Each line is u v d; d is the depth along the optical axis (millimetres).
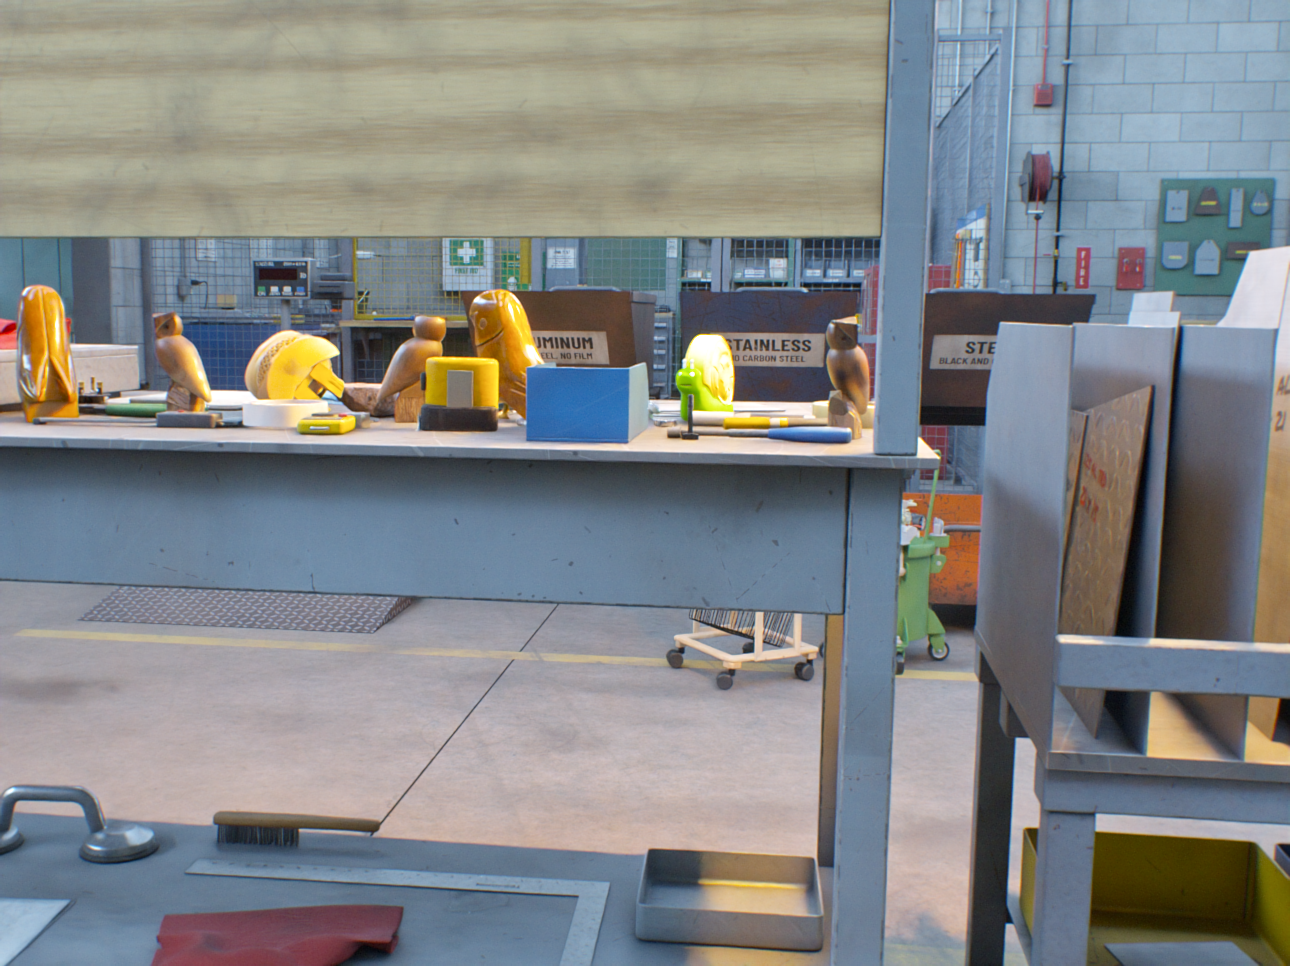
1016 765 3157
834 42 1260
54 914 1857
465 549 1402
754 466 1345
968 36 6890
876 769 1362
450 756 3189
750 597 1363
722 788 2989
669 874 1986
